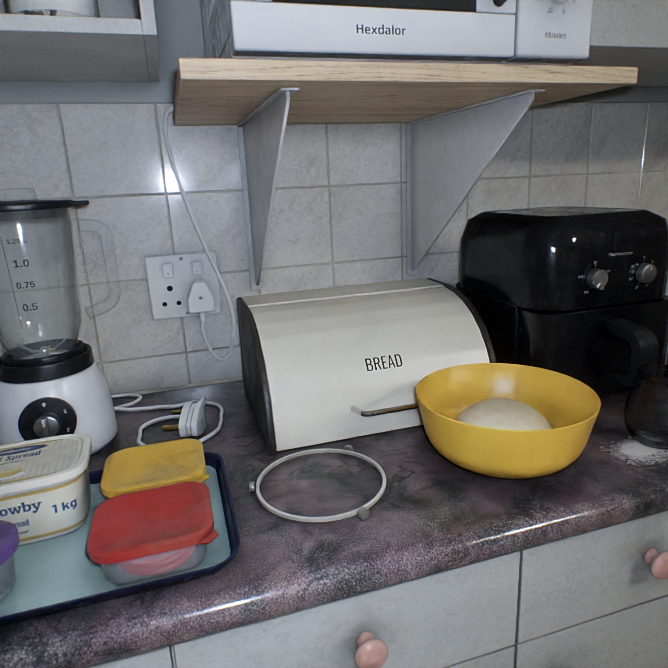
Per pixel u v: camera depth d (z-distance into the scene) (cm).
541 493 64.8
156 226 96.4
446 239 114.2
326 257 107.2
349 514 61.2
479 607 63.5
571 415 73.2
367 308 88.3
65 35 61.4
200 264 98.9
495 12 64.3
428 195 101.6
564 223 79.5
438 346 85.0
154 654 52.0
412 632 61.3
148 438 83.8
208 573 52.6
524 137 113.8
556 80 65.6
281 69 55.9
